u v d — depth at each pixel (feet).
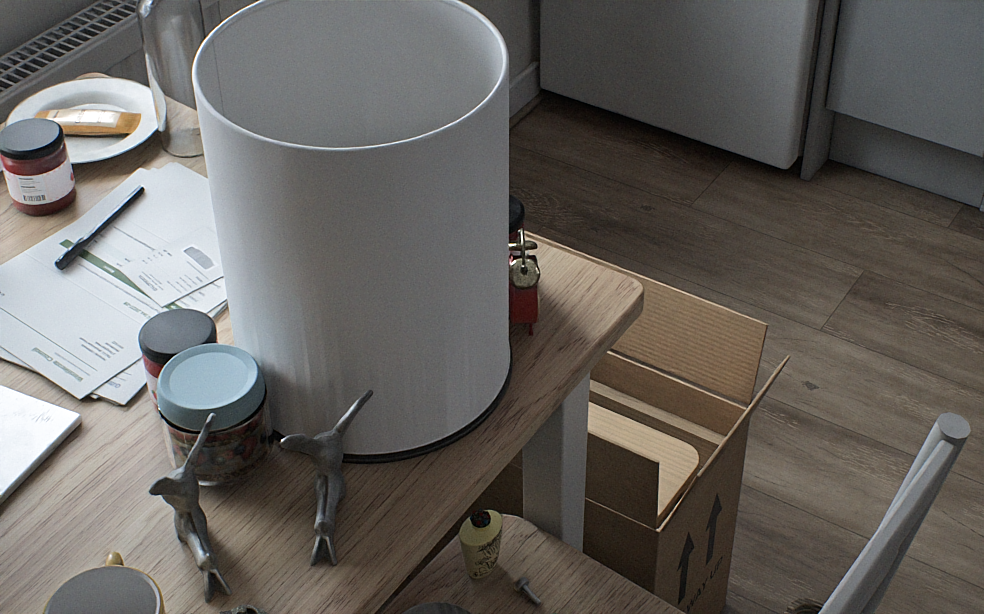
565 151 9.646
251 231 3.758
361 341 3.885
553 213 9.140
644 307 6.172
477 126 3.643
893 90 8.758
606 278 4.778
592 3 9.329
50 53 6.016
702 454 6.276
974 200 9.115
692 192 9.292
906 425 7.724
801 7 8.525
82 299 4.687
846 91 8.938
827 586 6.929
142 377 4.419
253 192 3.659
